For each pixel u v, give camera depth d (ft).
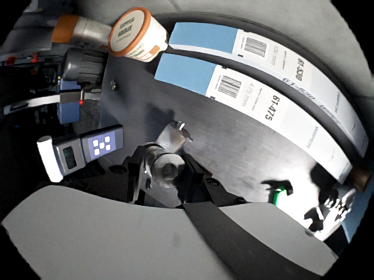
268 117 0.449
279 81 0.430
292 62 0.310
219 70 0.493
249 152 0.599
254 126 0.557
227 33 0.412
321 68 0.240
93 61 1.158
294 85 0.368
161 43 0.570
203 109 0.657
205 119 0.667
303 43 0.241
